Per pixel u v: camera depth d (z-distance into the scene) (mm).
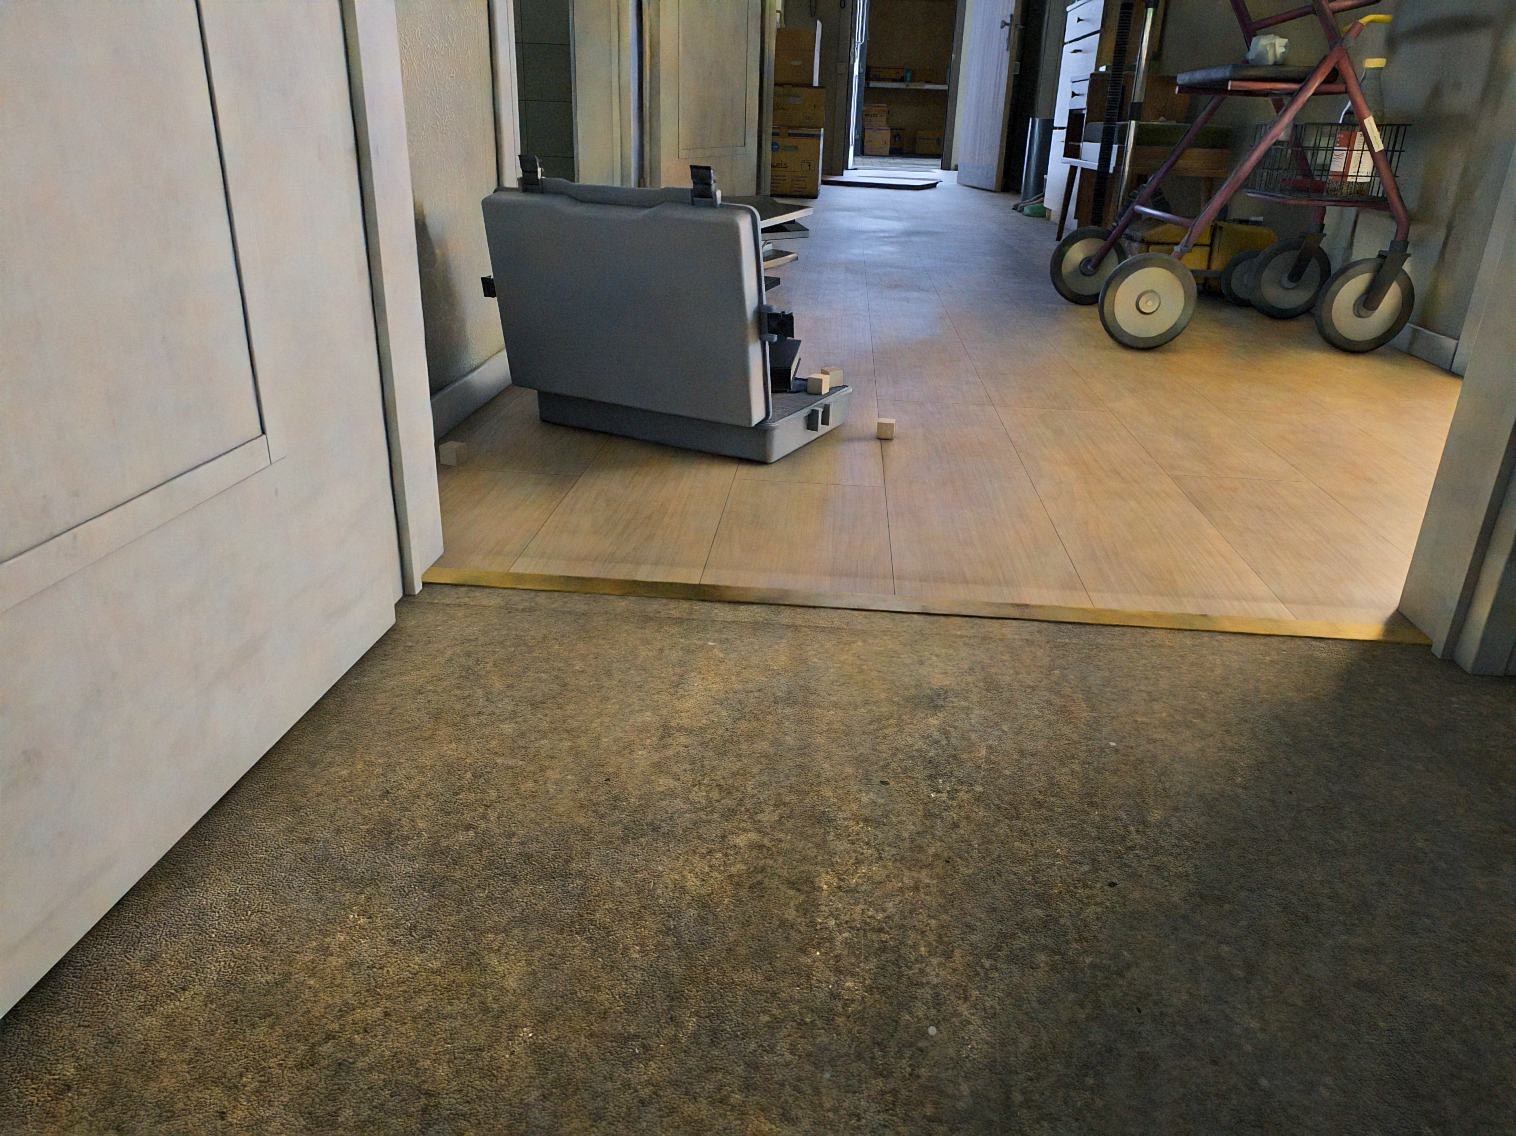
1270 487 1410
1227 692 887
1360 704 876
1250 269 2684
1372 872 675
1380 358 2277
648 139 2662
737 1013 551
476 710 818
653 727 804
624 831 687
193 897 616
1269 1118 503
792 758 772
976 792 741
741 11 3183
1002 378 1965
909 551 1154
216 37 625
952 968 585
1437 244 2265
